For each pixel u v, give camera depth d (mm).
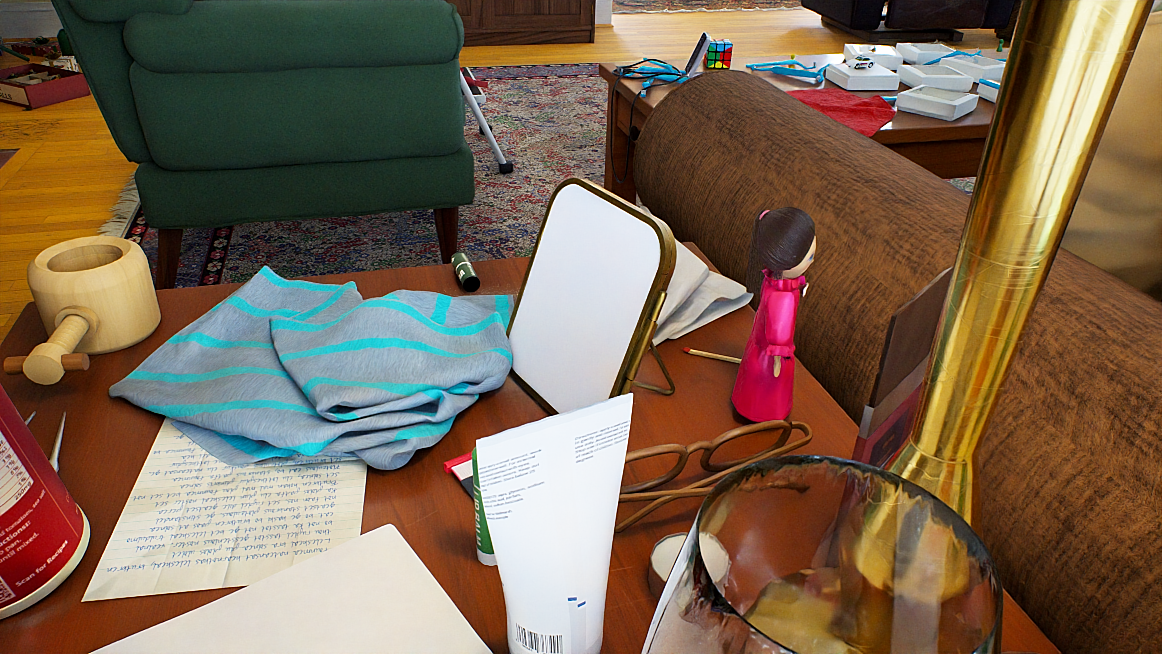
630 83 1826
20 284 1905
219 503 445
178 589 394
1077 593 433
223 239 2131
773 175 785
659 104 1034
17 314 1788
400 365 514
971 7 4334
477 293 660
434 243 2141
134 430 499
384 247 2113
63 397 526
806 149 790
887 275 615
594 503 311
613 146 2020
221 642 366
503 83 3561
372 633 371
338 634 370
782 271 472
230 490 454
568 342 510
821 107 1650
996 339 245
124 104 1537
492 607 390
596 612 325
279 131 1571
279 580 399
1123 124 607
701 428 514
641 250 465
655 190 994
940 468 273
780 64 1973
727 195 827
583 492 307
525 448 288
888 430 393
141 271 571
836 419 526
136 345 581
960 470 272
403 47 1530
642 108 1723
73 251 583
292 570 405
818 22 5025
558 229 524
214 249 2078
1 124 2922
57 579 388
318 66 1530
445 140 1665
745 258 777
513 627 328
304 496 452
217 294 648
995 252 233
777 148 812
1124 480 430
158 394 516
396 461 465
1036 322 518
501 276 687
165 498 448
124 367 557
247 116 1543
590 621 324
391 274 685
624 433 310
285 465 473
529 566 305
